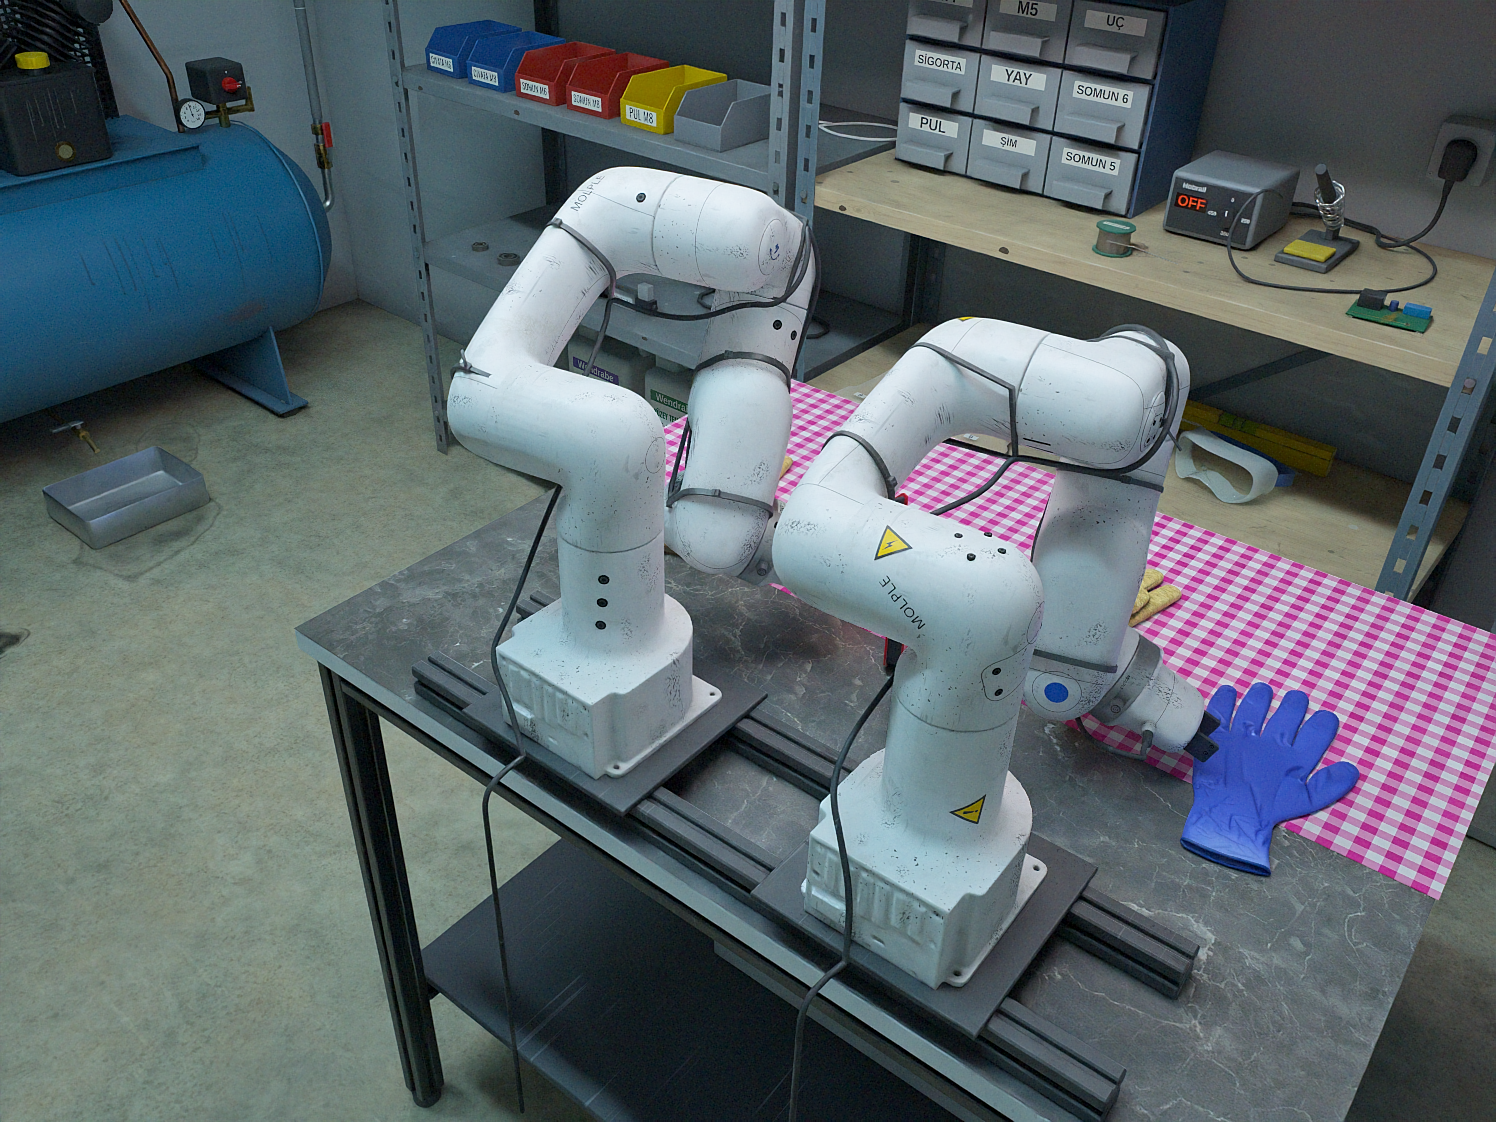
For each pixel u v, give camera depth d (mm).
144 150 2614
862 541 733
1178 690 998
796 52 1842
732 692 1038
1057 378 826
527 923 1508
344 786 1262
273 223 2790
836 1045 1381
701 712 1010
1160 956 833
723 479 989
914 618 719
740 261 931
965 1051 803
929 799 782
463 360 888
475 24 2498
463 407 893
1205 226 1731
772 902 854
